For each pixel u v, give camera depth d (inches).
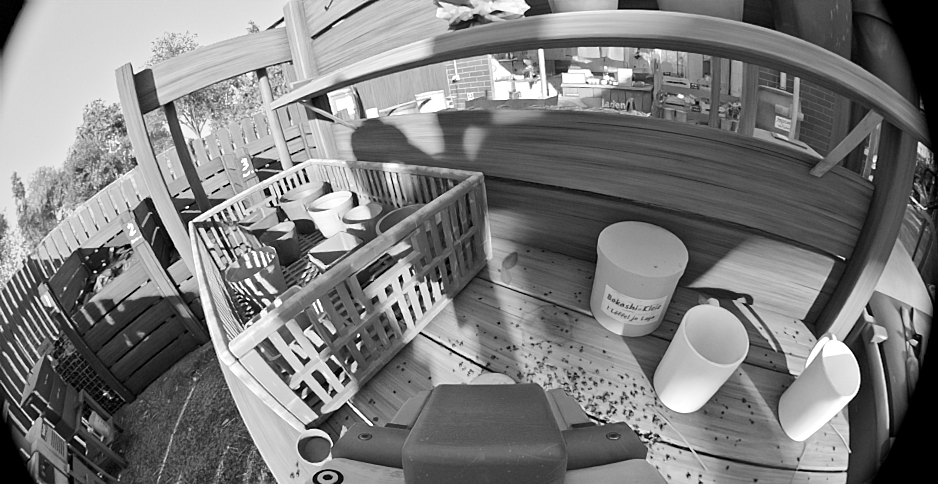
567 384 11.46
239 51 21.06
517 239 21.48
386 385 12.97
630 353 11.99
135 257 45.55
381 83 134.61
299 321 14.00
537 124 15.98
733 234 11.02
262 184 26.29
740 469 5.07
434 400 2.56
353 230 21.64
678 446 7.56
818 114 48.31
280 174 27.70
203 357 55.05
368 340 12.77
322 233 27.30
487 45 9.29
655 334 12.52
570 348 13.16
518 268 19.23
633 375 10.95
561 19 7.21
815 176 6.33
